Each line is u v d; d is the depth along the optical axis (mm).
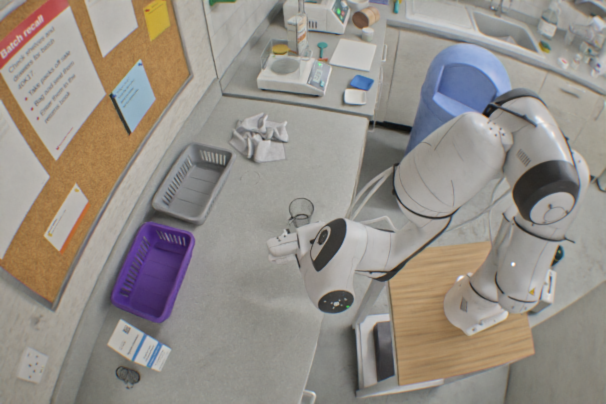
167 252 974
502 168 450
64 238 675
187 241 950
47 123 569
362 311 1409
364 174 2282
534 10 1812
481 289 714
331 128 1247
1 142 457
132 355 631
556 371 1001
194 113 1193
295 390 741
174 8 899
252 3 1467
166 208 1049
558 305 1615
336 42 1605
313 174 1127
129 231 933
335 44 1593
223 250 977
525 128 381
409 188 471
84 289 776
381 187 2216
